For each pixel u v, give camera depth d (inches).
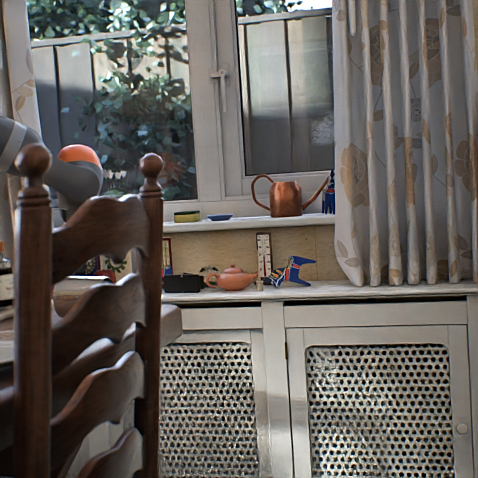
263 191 96.04
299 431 80.97
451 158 78.53
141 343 49.56
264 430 82.43
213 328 82.14
